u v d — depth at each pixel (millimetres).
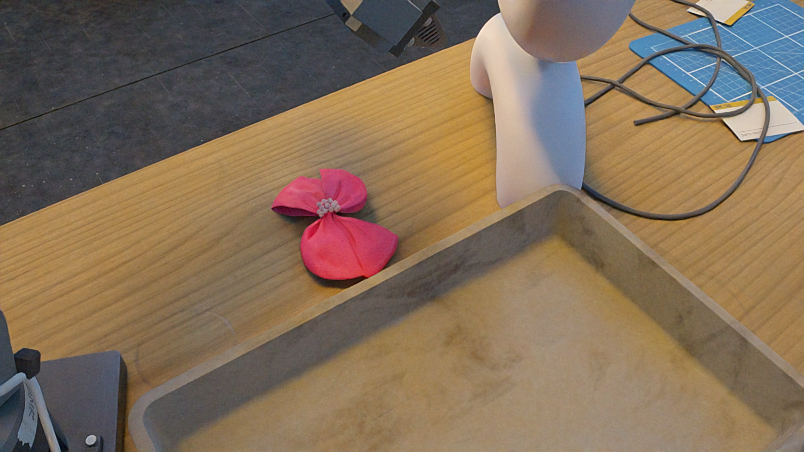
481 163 552
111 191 519
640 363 423
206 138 2020
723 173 552
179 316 443
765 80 641
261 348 378
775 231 509
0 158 1940
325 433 386
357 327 419
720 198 526
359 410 396
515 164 484
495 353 425
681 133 586
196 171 537
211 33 2412
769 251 495
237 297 454
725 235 505
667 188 538
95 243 483
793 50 680
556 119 471
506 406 401
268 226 499
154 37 2388
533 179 480
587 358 424
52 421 350
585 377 415
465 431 389
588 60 658
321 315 393
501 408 400
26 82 2192
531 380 413
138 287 458
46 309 443
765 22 716
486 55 531
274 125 578
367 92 613
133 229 493
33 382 304
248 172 537
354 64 2300
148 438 338
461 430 390
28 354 300
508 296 456
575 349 429
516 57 490
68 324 436
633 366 421
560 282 465
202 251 481
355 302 405
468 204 520
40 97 2139
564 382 412
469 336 434
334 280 466
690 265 484
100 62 2277
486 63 532
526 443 385
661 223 511
